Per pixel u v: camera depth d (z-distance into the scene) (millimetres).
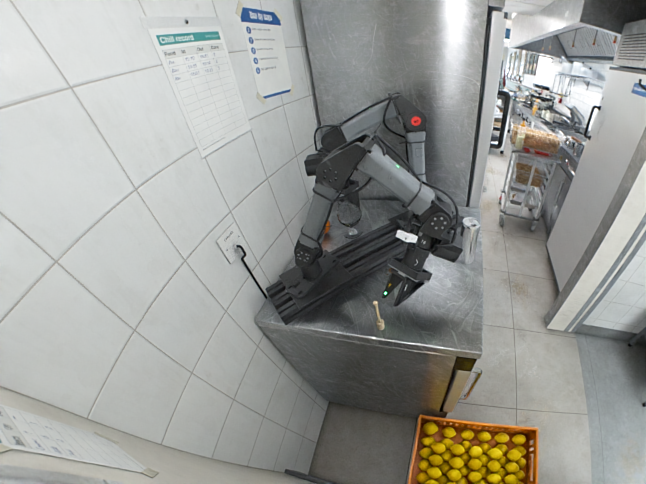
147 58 193
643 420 1323
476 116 736
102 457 161
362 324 709
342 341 729
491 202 2786
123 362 321
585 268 1257
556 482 1182
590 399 1446
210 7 234
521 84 5189
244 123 495
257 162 602
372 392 1082
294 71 585
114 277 286
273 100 561
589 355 1630
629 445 1244
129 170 259
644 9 514
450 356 693
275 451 924
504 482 1077
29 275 144
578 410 1412
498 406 1460
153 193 326
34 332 157
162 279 400
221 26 282
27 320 147
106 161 212
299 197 873
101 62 137
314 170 663
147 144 274
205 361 557
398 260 662
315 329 702
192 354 511
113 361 298
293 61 557
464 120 757
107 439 220
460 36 505
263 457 838
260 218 690
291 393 1042
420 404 1109
